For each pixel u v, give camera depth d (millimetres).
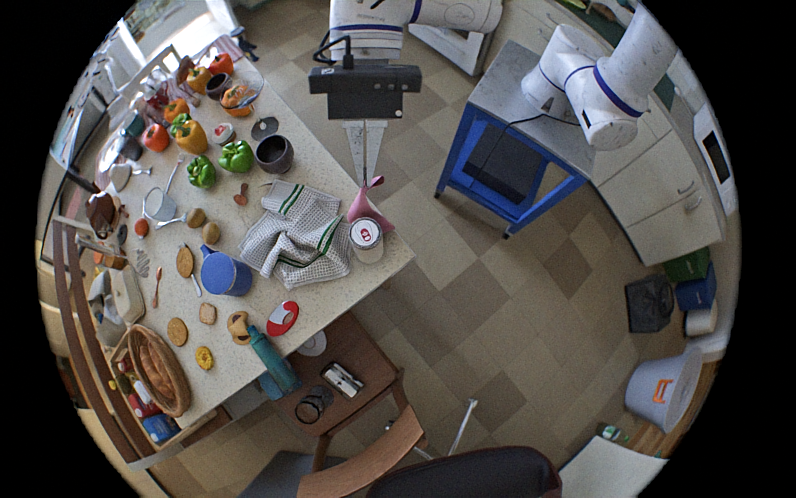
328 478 545
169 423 719
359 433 1240
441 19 314
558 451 1179
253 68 783
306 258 615
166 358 540
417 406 1272
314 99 1626
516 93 772
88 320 713
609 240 1444
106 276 770
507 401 1268
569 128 749
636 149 971
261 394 1222
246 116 736
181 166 707
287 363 864
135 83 783
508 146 1201
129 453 462
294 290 635
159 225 665
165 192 686
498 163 1182
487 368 1309
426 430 1243
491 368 1308
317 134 1568
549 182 1514
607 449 900
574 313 1358
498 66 797
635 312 1305
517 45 830
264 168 618
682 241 918
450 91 1640
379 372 879
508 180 1165
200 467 1132
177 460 1123
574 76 528
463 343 1337
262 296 631
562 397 1259
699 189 663
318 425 836
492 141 1205
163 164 711
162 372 535
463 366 1313
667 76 717
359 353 892
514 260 1420
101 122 1702
